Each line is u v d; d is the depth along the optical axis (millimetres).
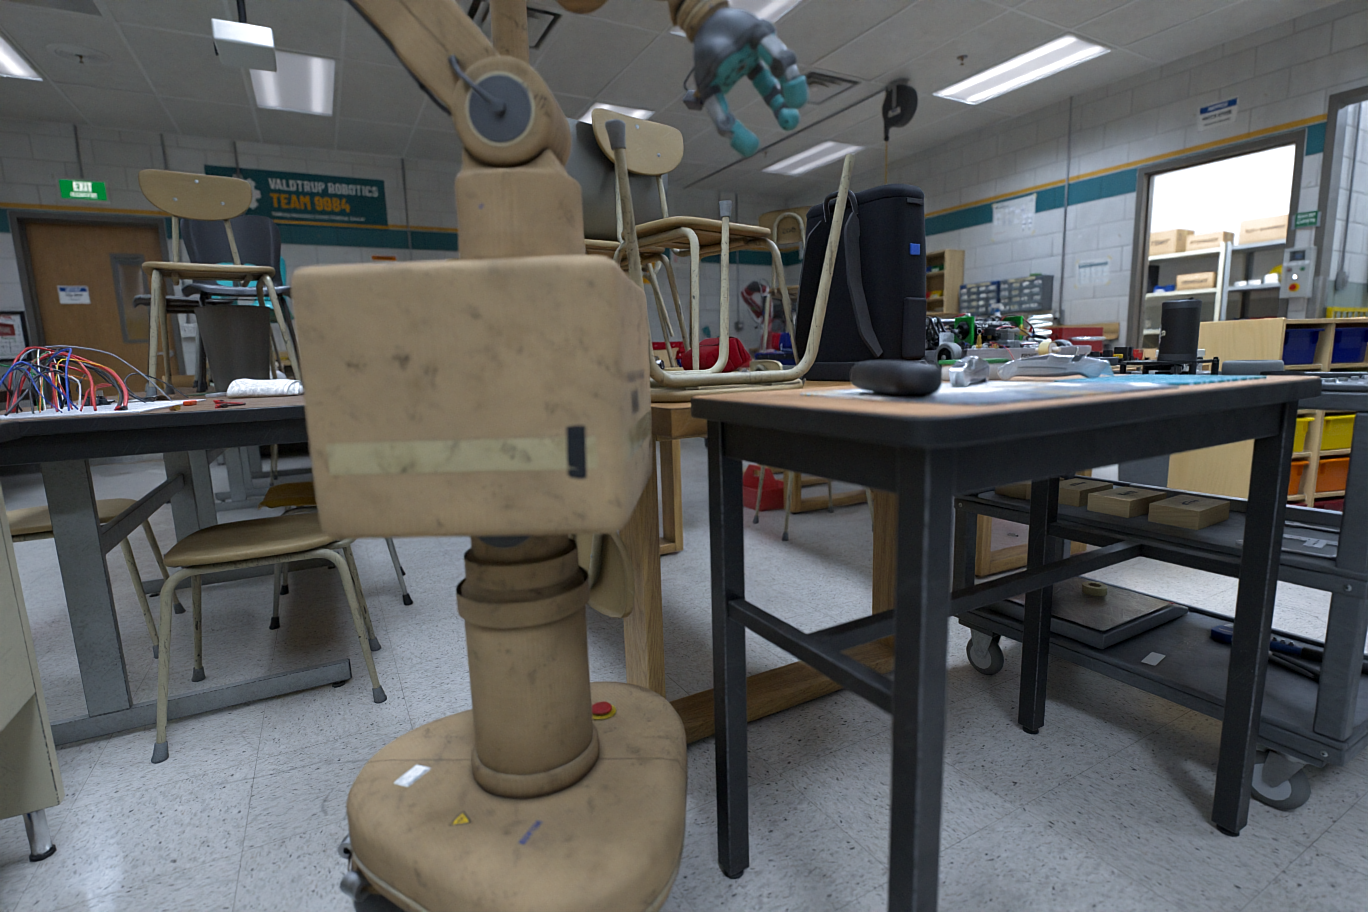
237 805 1243
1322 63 4160
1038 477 692
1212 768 1261
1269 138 4430
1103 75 5132
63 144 5427
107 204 5611
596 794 849
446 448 673
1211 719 1426
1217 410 801
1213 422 865
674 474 2696
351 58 4469
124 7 3729
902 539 635
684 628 2002
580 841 766
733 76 779
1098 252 5493
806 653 800
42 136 5359
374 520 690
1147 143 5085
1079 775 1256
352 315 655
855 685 727
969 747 1358
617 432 672
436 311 652
